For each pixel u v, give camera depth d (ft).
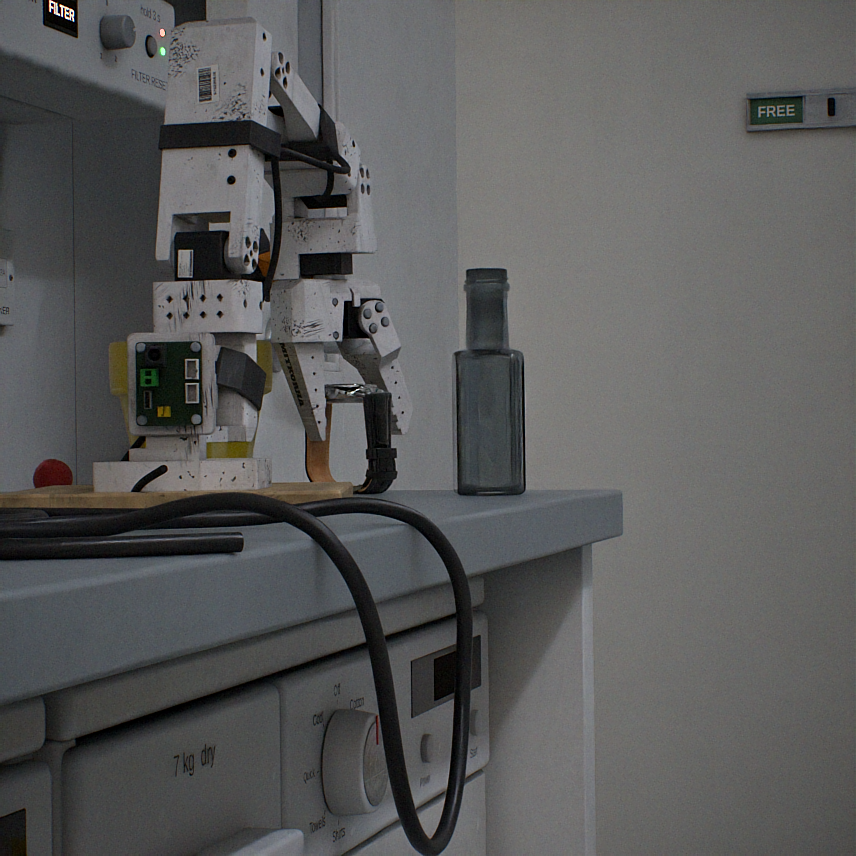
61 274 6.652
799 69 12.892
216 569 2.264
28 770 2.407
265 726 3.121
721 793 13.034
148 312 7.295
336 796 3.356
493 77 13.429
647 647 13.161
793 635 12.909
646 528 13.161
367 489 4.304
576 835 4.371
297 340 4.237
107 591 2.000
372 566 2.788
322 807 3.361
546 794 4.389
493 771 4.420
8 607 1.809
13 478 6.326
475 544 3.292
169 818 2.776
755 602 12.973
